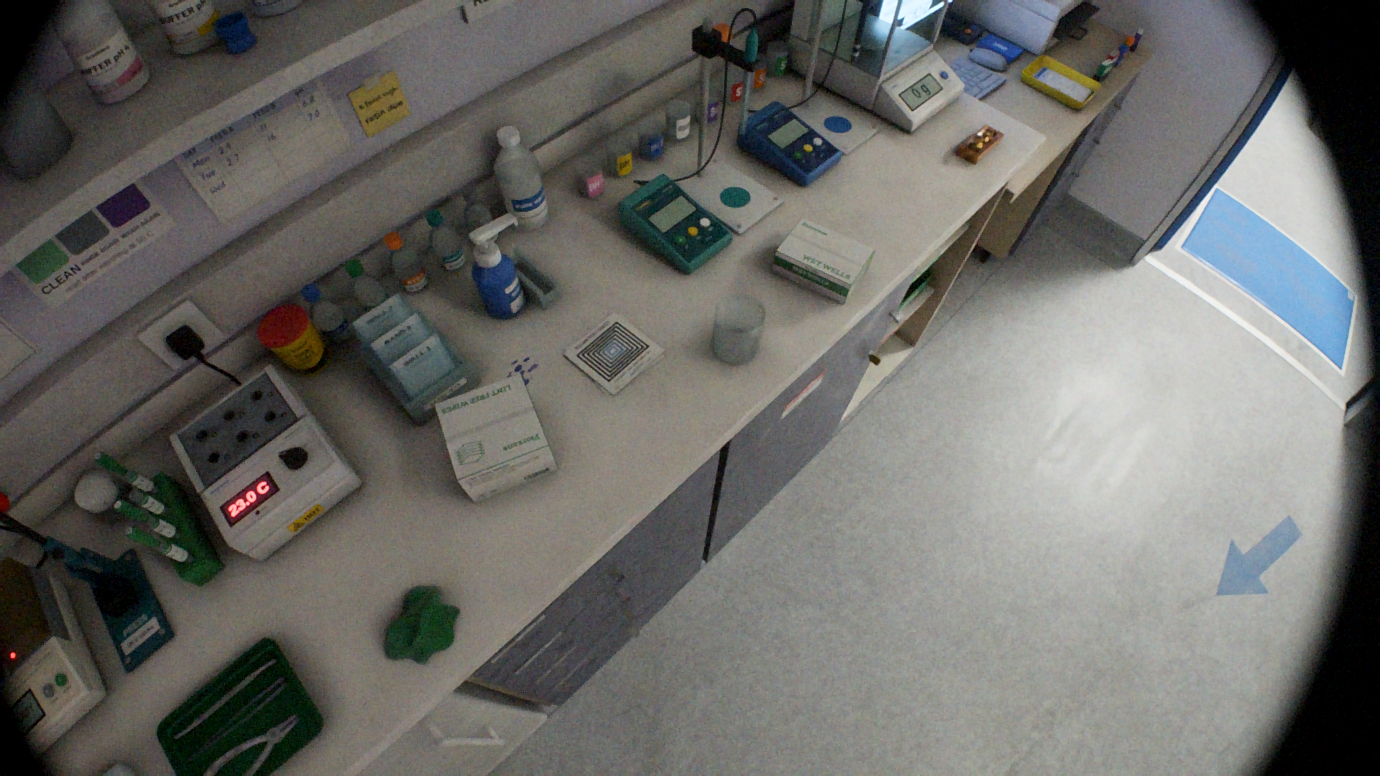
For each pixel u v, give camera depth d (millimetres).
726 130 1203
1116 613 1561
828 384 1187
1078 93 1515
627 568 987
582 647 1137
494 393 818
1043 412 1878
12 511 766
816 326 959
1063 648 1525
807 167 1100
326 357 934
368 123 852
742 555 1682
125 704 692
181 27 502
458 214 1066
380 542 801
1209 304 2084
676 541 1121
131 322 748
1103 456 1796
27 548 795
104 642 731
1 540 772
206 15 512
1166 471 1762
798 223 1002
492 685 943
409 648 713
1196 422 1842
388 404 907
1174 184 1894
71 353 726
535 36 956
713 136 1195
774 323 964
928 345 2014
